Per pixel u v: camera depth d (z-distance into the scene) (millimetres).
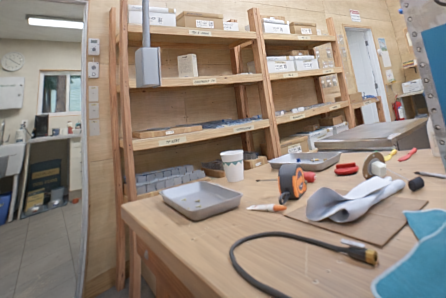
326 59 3875
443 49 407
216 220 544
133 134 1785
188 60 2176
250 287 316
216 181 877
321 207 508
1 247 2315
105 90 1978
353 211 431
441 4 417
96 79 1962
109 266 1570
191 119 2359
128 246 1669
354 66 5162
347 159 909
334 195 503
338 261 340
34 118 3695
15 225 2744
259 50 2557
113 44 2064
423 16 438
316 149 2596
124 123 1615
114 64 2016
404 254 328
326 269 328
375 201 491
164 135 1788
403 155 795
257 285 311
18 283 1760
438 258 297
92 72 1944
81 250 1554
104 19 2164
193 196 724
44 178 3414
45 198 3342
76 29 3897
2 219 2828
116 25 2216
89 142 1767
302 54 3074
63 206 3119
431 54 420
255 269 351
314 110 2745
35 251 2127
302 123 3188
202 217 552
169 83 1902
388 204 476
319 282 306
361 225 419
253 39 2609
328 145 1754
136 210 640
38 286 1685
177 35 2291
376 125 1993
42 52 4077
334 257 351
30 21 3126
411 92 4893
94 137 1802
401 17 5669
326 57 3890
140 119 2073
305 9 3974
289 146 2444
